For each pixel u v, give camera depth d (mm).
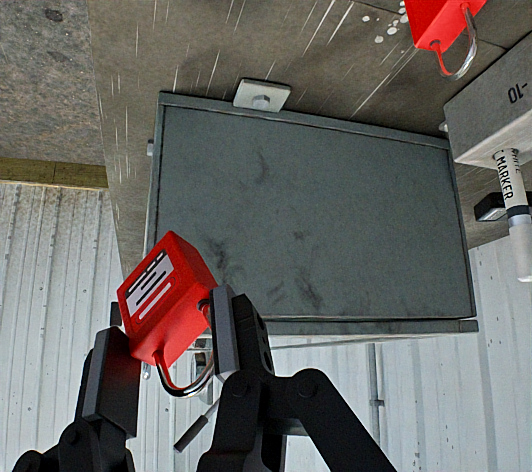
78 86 1618
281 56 282
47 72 1521
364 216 334
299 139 338
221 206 302
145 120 358
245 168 317
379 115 353
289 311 294
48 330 2018
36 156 2187
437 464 890
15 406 1872
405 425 1024
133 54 276
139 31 255
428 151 375
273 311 290
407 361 1047
